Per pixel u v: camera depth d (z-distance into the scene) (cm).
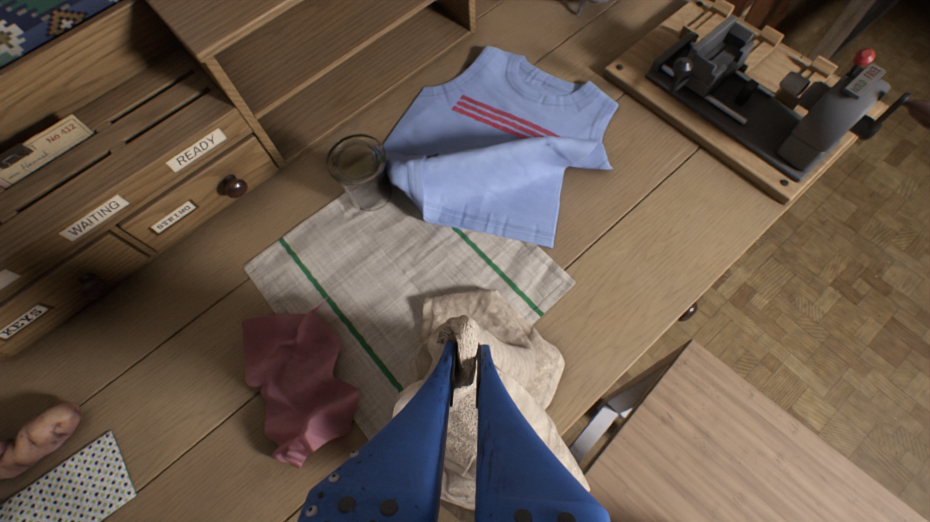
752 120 64.8
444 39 76.7
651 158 66.3
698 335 130.1
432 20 78.6
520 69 74.1
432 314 58.1
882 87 52.5
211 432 55.6
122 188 54.9
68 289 58.5
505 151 61.1
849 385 122.6
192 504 52.6
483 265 61.5
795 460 62.0
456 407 23.0
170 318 61.5
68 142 56.8
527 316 58.4
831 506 59.8
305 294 61.5
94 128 58.0
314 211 66.5
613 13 77.6
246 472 53.6
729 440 63.5
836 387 122.6
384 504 12.5
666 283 59.0
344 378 56.9
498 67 74.1
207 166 60.4
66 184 54.9
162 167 56.5
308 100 73.5
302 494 52.3
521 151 61.4
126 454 55.2
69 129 56.0
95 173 55.2
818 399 121.7
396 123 71.6
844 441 117.6
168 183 58.6
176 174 58.4
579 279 60.0
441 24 78.1
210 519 51.9
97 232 56.6
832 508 59.7
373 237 64.1
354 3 67.2
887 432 117.7
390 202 66.1
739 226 61.4
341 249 63.7
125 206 56.7
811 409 120.9
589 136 68.1
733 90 67.0
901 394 120.9
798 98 64.3
